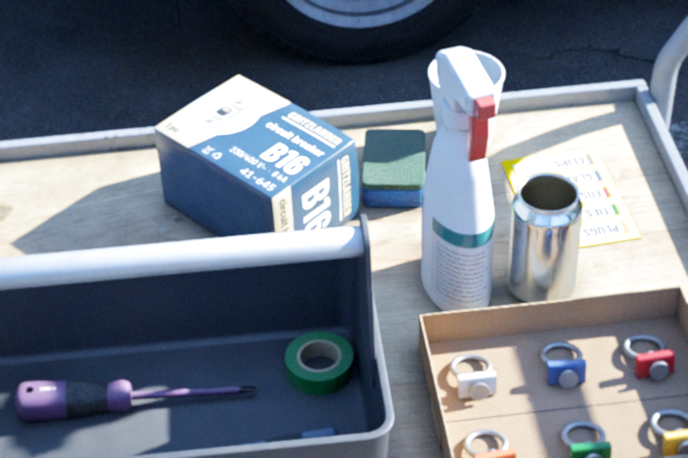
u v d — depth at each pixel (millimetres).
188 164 1466
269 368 1353
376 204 1523
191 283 1336
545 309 1363
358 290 1317
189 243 1154
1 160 1604
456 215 1324
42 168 1592
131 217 1527
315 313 1374
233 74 3086
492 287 1433
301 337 1355
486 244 1344
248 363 1359
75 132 2952
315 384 1318
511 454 1244
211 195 1466
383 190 1512
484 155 1276
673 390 1321
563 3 3251
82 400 1299
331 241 1155
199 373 1351
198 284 1338
